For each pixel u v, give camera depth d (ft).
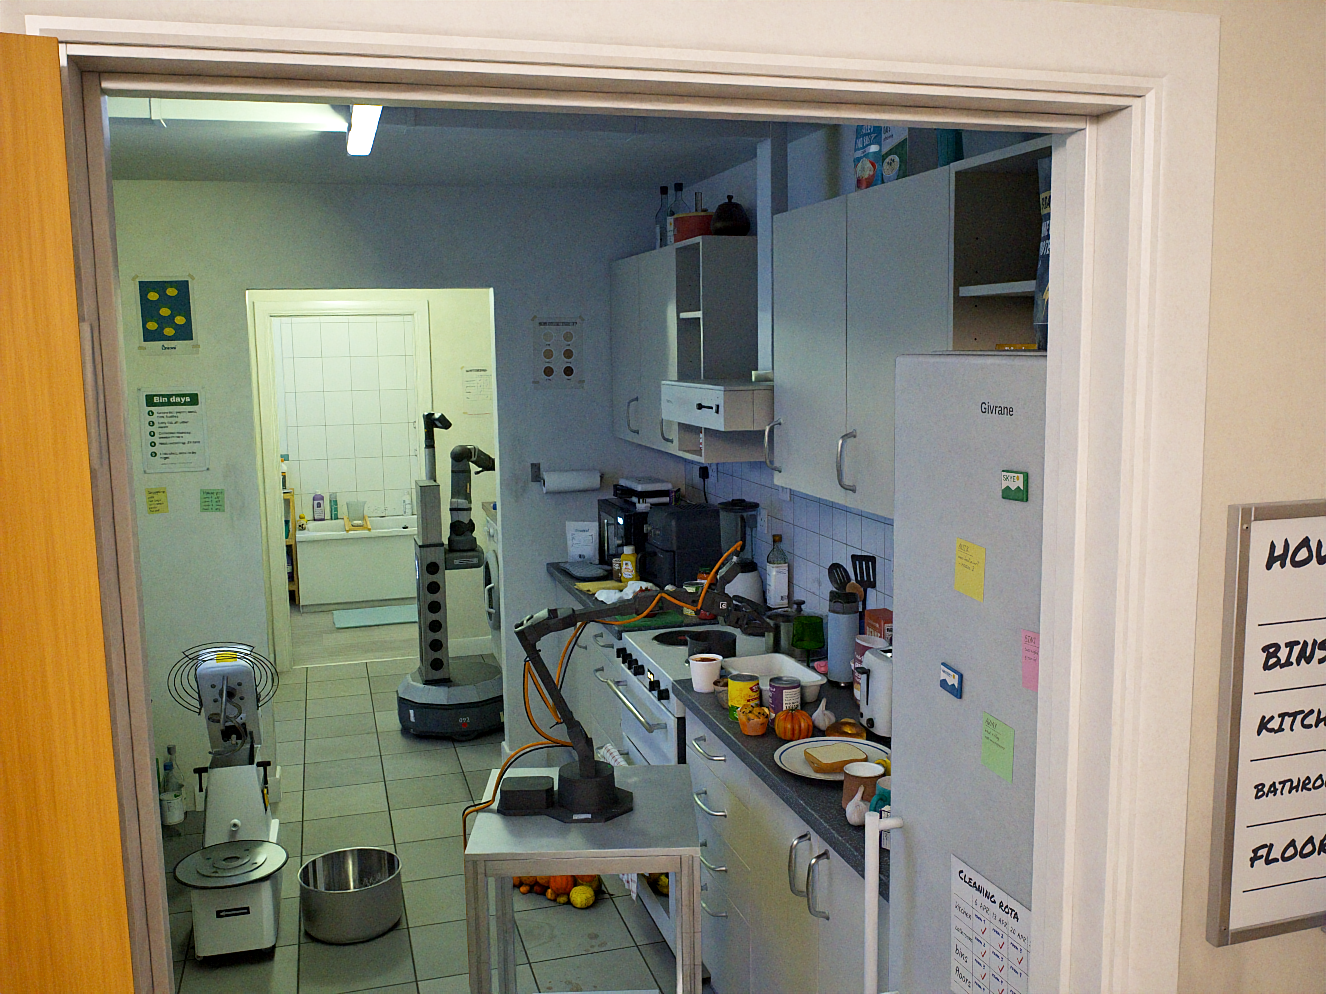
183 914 12.454
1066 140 3.666
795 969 8.251
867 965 6.171
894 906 6.263
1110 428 3.537
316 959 11.506
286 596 21.848
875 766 7.562
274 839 12.273
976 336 7.463
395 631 24.774
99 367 2.791
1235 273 3.530
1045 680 3.931
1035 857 4.039
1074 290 3.606
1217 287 3.518
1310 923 3.865
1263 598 3.659
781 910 8.458
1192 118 3.353
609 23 2.854
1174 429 3.464
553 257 15.757
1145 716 3.579
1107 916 3.688
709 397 10.656
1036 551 4.838
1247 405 3.602
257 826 12.178
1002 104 3.325
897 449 5.966
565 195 15.701
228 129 11.059
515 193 15.511
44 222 2.420
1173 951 3.707
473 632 22.803
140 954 2.888
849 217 8.743
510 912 9.390
